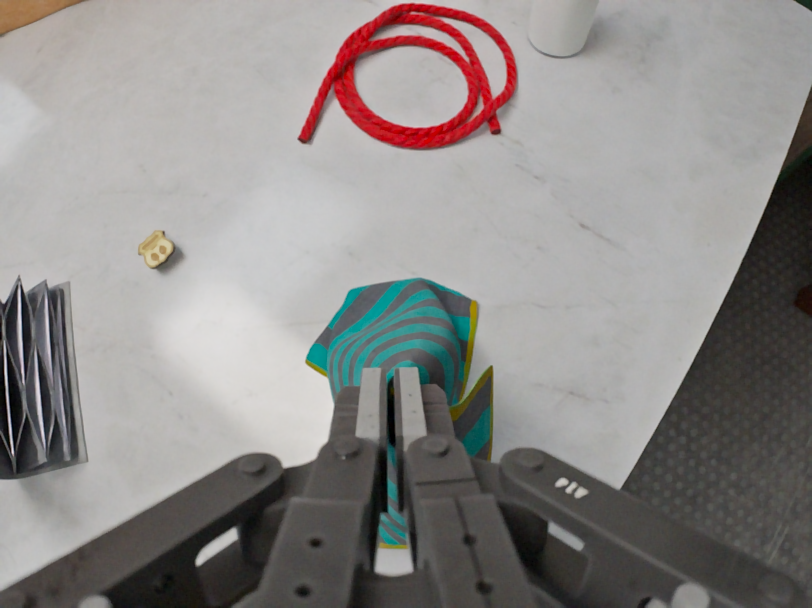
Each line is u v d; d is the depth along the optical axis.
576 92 0.396
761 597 0.059
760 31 0.416
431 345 0.204
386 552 0.304
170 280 0.364
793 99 0.391
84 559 0.067
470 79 0.393
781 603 0.057
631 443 0.316
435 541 0.069
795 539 0.901
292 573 0.063
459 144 0.385
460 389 0.322
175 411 0.335
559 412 0.324
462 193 0.373
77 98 0.424
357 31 0.413
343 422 0.119
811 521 0.909
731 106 0.389
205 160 0.393
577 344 0.337
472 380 0.333
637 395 0.325
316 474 0.092
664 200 0.365
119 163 0.397
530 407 0.326
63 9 0.468
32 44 0.455
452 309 0.345
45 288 0.345
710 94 0.393
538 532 0.093
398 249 0.362
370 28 0.409
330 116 0.398
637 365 0.331
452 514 0.075
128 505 0.317
